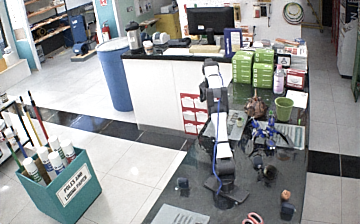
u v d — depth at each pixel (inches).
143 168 111.66
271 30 142.79
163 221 40.20
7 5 228.68
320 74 165.24
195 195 44.12
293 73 67.65
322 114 125.52
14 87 229.26
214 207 41.27
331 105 131.23
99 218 90.48
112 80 144.57
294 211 37.39
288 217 36.70
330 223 72.46
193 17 106.84
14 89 224.22
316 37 238.01
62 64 261.13
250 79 74.89
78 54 263.58
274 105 64.70
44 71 252.78
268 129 53.66
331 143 105.67
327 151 101.98
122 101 150.36
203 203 42.35
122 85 144.77
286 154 48.98
